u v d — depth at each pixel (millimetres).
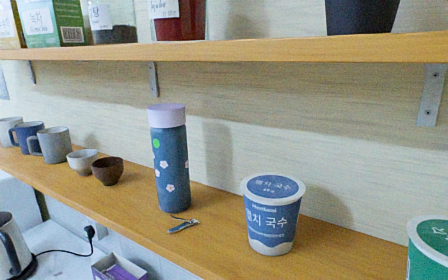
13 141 939
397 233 471
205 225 532
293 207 419
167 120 511
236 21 531
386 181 458
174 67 650
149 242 494
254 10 505
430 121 395
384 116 434
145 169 785
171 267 864
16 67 1122
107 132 881
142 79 723
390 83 418
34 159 881
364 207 490
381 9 285
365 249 458
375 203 478
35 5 656
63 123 1028
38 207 1314
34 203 1296
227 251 463
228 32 547
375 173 464
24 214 1269
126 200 627
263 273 416
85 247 1141
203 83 615
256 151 585
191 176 718
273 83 523
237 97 575
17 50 580
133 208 595
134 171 774
